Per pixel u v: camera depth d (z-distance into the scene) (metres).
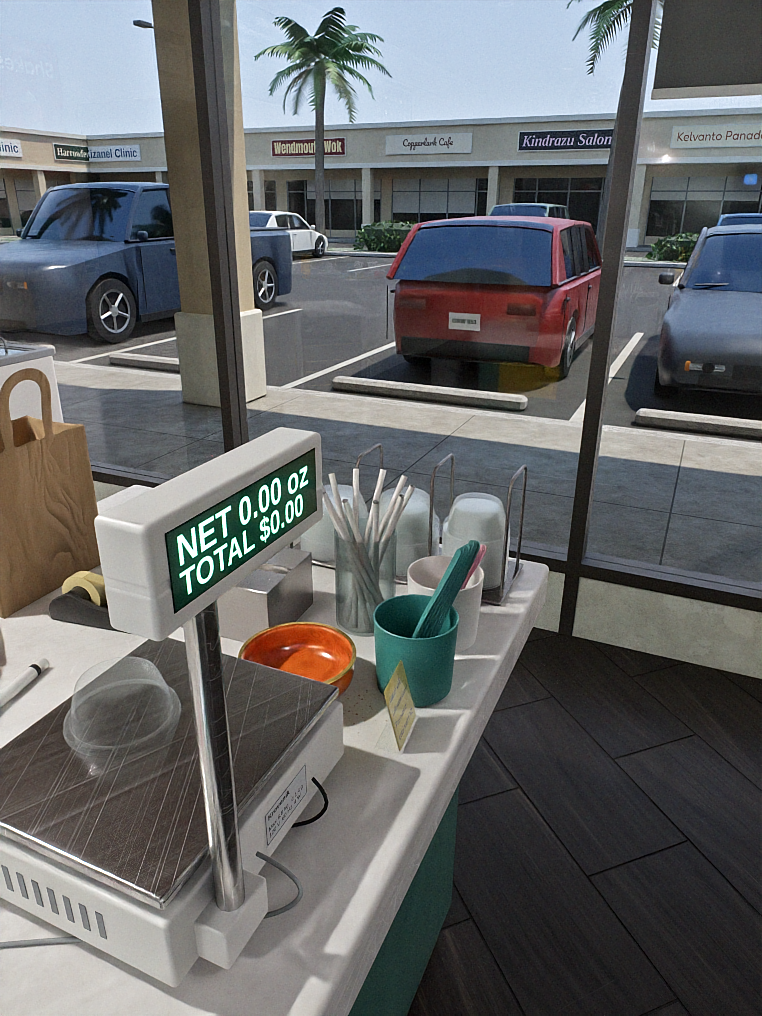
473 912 1.607
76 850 0.565
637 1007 1.417
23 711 0.888
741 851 1.764
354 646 0.925
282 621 1.041
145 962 0.560
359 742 0.841
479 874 1.699
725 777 1.994
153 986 0.576
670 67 1.906
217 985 0.577
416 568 1.044
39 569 1.136
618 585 2.507
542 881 1.683
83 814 0.599
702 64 1.875
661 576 2.449
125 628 0.422
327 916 0.634
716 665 2.462
